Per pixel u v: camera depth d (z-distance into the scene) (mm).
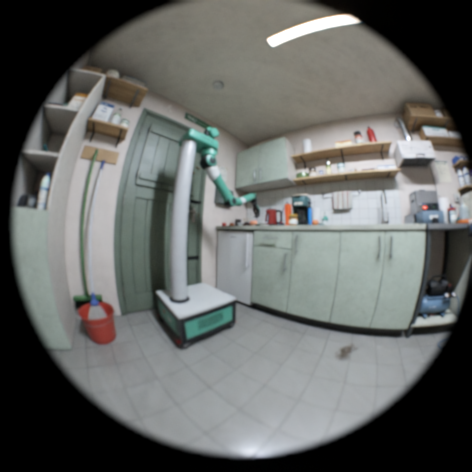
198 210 1675
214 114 1623
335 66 698
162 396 327
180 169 971
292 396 390
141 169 1129
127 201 1062
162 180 1292
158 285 1273
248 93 1264
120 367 398
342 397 292
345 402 253
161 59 681
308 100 1251
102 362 359
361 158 1300
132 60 566
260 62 841
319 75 867
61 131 430
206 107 1480
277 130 1930
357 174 1225
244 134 2090
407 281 586
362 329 784
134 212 1125
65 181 524
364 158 1276
